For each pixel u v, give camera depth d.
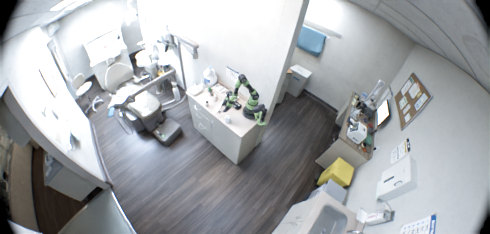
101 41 2.185
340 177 1.585
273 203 1.832
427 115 0.707
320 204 1.067
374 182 1.151
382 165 1.186
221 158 2.182
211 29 1.478
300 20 0.922
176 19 1.762
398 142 1.083
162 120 2.432
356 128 1.657
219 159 2.167
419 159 0.638
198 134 2.394
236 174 2.052
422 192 0.441
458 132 0.260
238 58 1.495
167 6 1.706
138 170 1.808
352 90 2.653
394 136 1.221
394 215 0.583
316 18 2.301
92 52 2.011
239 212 1.707
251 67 1.455
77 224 0.859
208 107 1.645
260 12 1.022
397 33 1.366
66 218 0.787
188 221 1.523
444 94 0.481
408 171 0.632
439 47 0.418
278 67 1.252
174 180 1.844
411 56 1.295
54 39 1.013
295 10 0.846
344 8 1.812
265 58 1.284
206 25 1.485
